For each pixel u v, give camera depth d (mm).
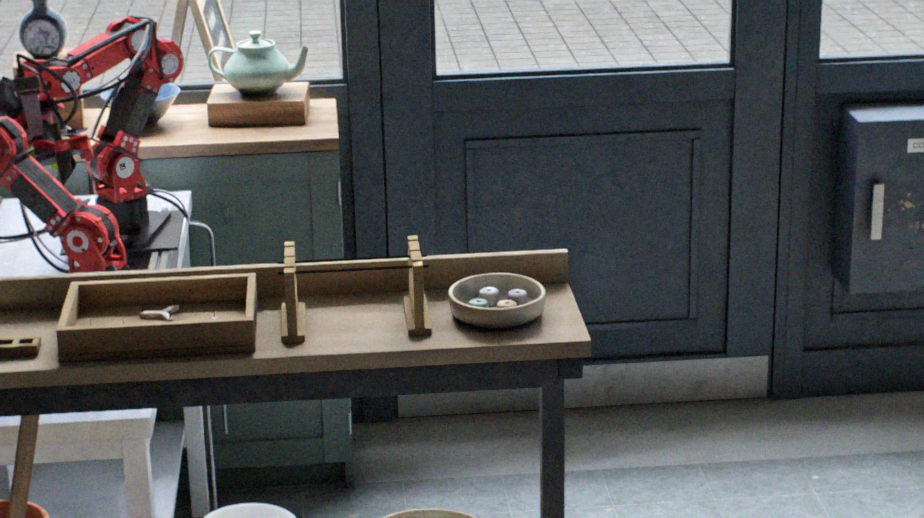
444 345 1789
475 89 3992
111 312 1868
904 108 4054
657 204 4139
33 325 1861
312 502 3887
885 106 4072
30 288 1893
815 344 4301
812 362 4299
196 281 1880
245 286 1887
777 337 4262
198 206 3680
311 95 3971
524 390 4252
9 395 1764
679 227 4163
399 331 1825
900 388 4343
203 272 1903
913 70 4070
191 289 1883
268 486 3959
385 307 1887
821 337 4296
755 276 4204
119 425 2611
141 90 3186
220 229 3701
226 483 3947
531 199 4108
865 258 4075
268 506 1969
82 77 3098
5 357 1784
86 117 3820
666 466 4009
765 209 4148
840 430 4160
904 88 4083
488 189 4091
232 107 3721
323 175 3675
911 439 4109
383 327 1836
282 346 1795
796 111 4074
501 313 1806
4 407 1768
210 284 1883
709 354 4264
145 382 1772
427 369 1793
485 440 4151
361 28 3923
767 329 4253
